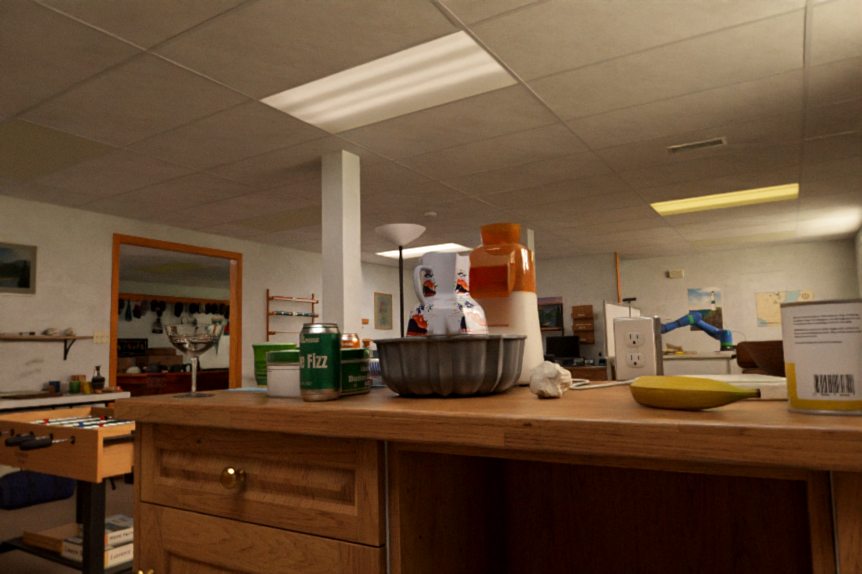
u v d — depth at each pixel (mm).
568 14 2323
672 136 3722
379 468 798
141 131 3417
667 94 3092
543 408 726
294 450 875
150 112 3154
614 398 836
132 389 7919
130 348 9982
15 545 2511
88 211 5226
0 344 4554
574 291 8550
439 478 889
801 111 3351
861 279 7211
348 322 3744
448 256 928
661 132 3647
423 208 5473
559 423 638
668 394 666
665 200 5382
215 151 3792
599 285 8366
